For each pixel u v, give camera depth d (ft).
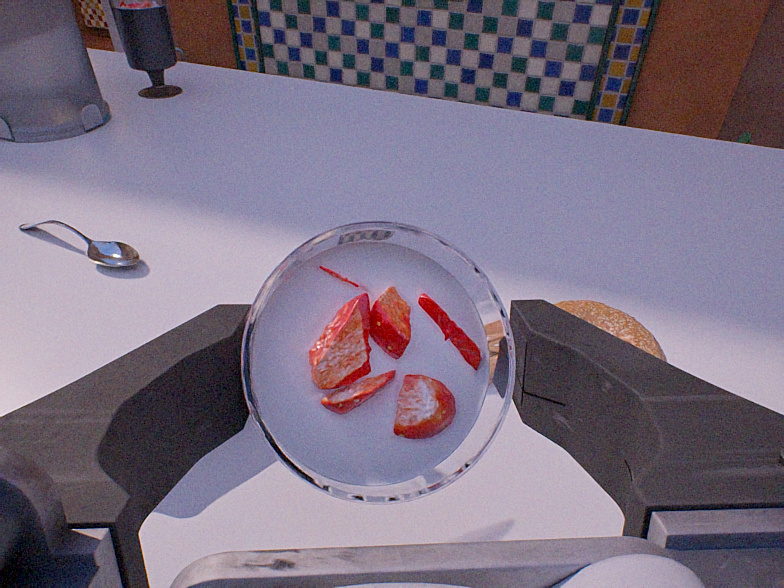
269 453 0.939
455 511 0.862
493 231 1.544
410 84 4.101
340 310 0.456
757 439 0.276
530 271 1.391
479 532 0.835
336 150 1.965
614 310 1.132
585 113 3.801
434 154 1.958
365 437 0.447
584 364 0.370
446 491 0.889
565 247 1.486
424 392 0.457
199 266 1.374
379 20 3.904
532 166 1.897
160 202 1.630
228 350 0.401
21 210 1.573
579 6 3.441
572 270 1.399
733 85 3.437
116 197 1.648
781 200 1.738
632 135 2.150
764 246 1.515
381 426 0.452
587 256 1.453
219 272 1.355
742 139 3.081
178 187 1.709
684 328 1.228
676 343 1.188
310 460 0.433
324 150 1.963
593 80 3.662
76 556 0.211
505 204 1.672
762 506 0.234
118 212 1.577
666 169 1.904
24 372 1.074
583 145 2.057
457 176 1.820
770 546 0.222
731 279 1.385
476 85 3.941
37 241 1.447
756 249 1.501
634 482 0.246
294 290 0.454
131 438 0.320
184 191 1.689
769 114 3.842
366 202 1.661
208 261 1.392
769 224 1.613
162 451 0.351
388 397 0.458
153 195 1.664
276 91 2.471
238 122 2.159
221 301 1.265
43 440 0.277
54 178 1.738
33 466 0.210
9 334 1.160
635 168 1.904
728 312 1.278
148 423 0.335
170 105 2.293
